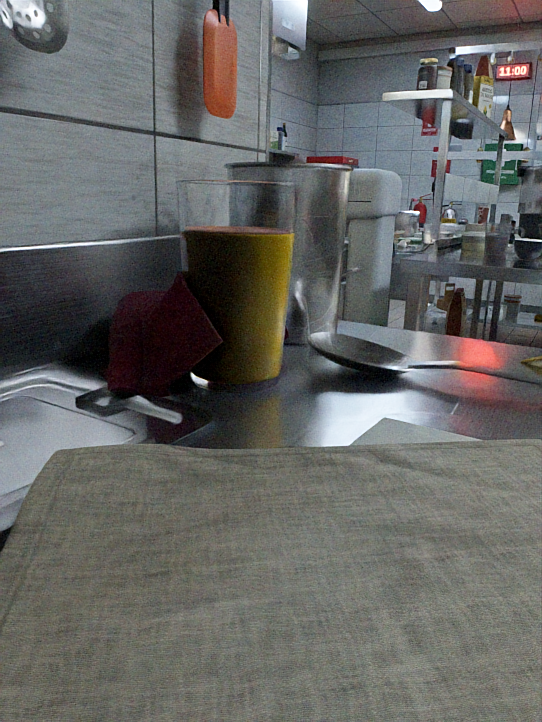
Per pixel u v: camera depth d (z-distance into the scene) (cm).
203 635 17.5
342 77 608.0
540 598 19.5
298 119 597.2
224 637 17.5
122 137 53.0
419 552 22.0
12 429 33.3
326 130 630.4
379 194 182.6
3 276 41.1
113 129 52.0
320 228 52.5
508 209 553.1
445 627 18.1
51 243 44.6
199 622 18.1
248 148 71.6
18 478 27.5
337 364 48.9
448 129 205.3
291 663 16.5
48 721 14.3
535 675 16.2
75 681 15.6
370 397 40.9
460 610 18.8
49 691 15.2
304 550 22.0
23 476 27.7
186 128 60.6
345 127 618.5
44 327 45.0
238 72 66.8
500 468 29.3
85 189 50.3
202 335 38.0
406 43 562.2
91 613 18.3
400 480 27.8
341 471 28.6
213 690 15.5
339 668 16.4
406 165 594.3
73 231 49.9
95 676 15.8
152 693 15.3
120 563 21.0
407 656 16.9
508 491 26.9
